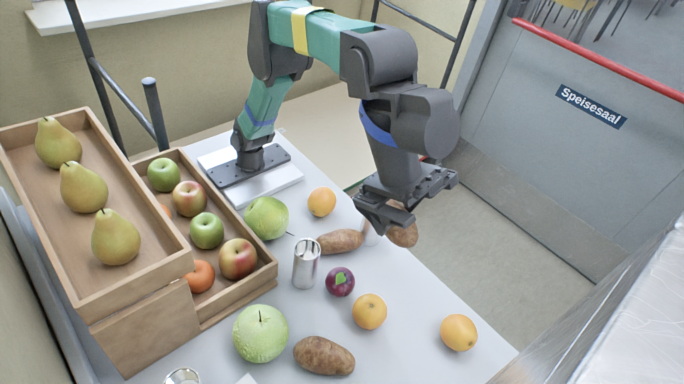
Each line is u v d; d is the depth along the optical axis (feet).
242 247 2.429
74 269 1.827
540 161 6.531
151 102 3.250
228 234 2.719
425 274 2.791
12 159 2.224
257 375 2.178
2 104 4.863
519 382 0.784
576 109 5.778
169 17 5.517
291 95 8.075
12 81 4.785
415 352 2.393
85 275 1.814
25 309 1.757
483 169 7.450
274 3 1.861
